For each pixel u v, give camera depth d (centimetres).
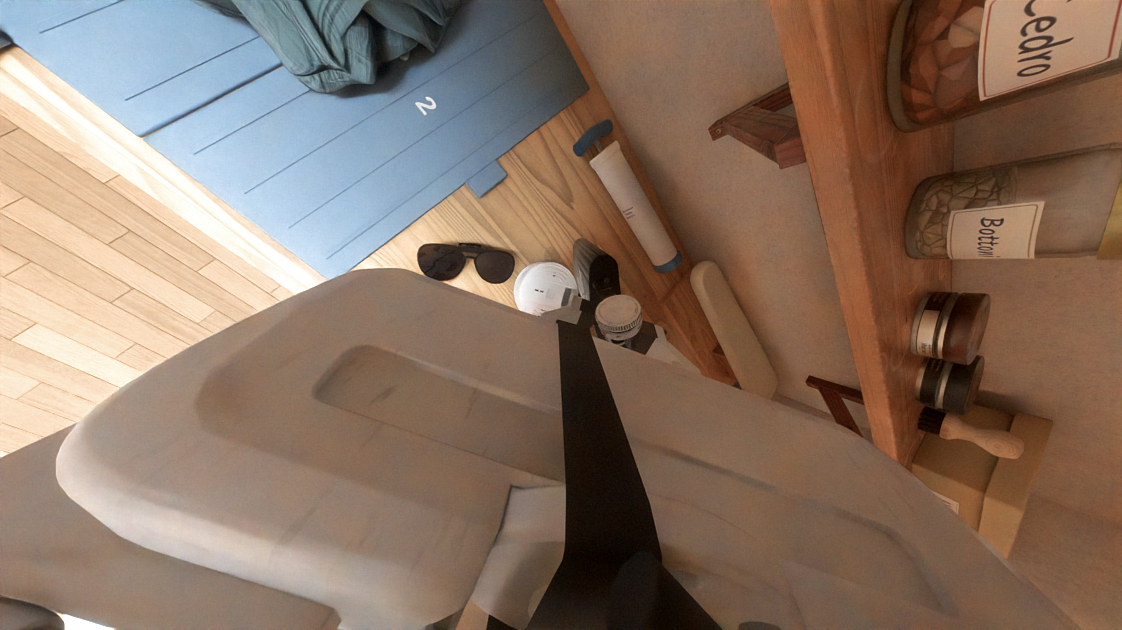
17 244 70.1
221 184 27.7
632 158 50.3
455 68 35.3
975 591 5.5
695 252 59.5
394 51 30.0
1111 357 27.1
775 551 5.2
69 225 73.1
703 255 58.3
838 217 18.2
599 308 11.7
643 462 6.0
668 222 56.8
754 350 59.6
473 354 6.8
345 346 5.8
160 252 80.9
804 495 6.4
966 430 31.3
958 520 6.7
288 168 29.7
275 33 24.5
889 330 23.8
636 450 6.2
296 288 31.9
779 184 37.2
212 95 26.6
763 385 63.6
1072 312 26.7
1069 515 41.1
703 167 43.3
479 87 36.9
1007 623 5.0
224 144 27.4
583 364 6.9
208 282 86.1
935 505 7.1
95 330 77.6
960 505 34.8
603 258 14.0
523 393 6.2
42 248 71.8
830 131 15.4
